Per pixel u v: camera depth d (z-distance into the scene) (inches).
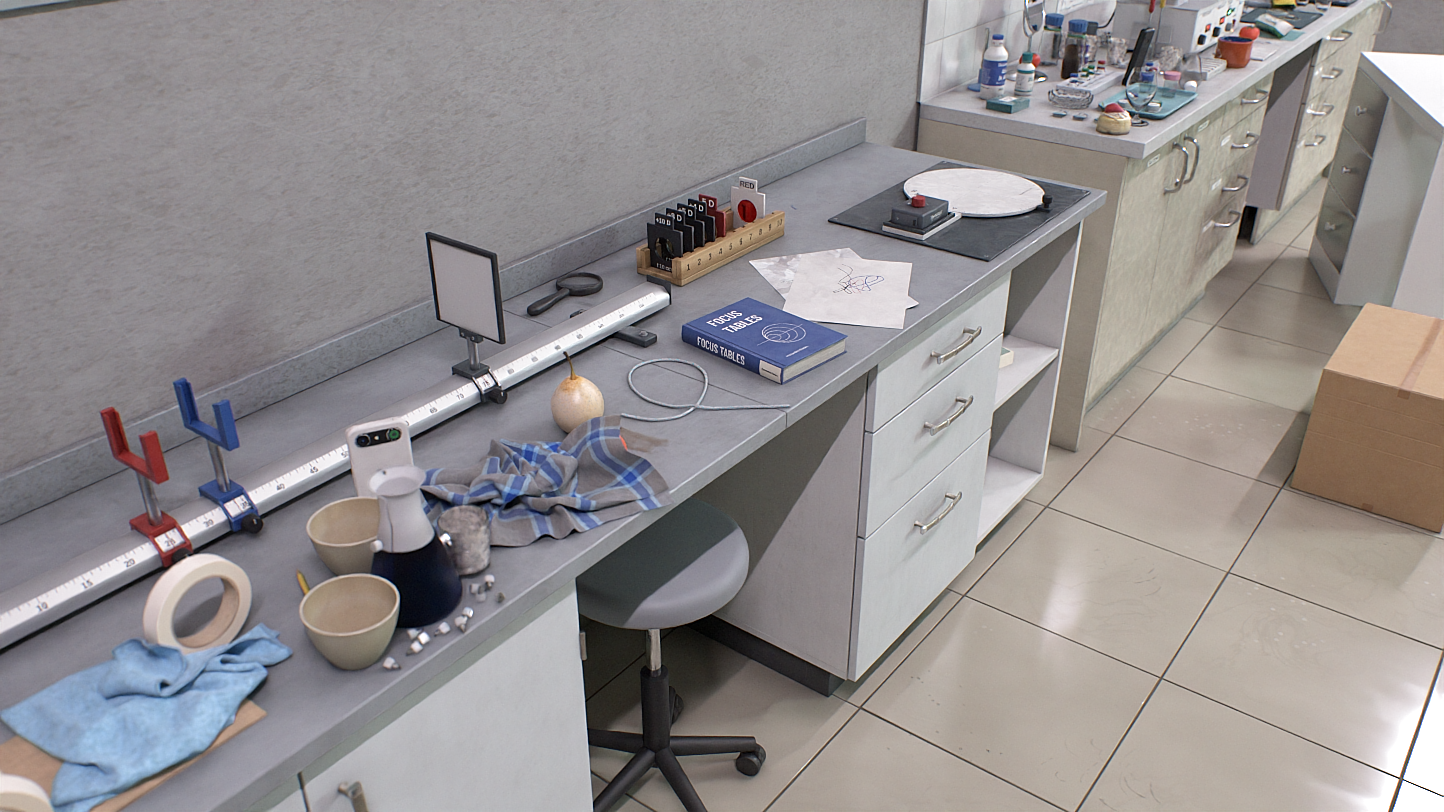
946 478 93.96
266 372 67.87
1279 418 134.84
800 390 70.40
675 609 71.27
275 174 65.76
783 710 93.93
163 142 60.10
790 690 95.93
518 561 55.59
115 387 61.97
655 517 60.34
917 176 103.64
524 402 69.12
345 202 70.05
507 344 75.87
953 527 98.66
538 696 58.16
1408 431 112.91
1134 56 127.59
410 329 75.61
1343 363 116.37
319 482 60.37
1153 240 127.93
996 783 87.27
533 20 77.59
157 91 59.07
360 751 49.14
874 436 80.64
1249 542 113.77
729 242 87.07
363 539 55.82
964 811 84.97
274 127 64.85
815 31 104.39
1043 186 102.57
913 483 88.75
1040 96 125.40
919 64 121.42
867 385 79.19
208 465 63.06
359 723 47.46
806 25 102.99
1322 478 119.74
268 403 68.62
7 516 58.30
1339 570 109.89
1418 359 116.91
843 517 85.05
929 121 123.27
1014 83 130.28
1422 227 135.43
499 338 65.48
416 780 52.60
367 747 49.40
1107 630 102.42
